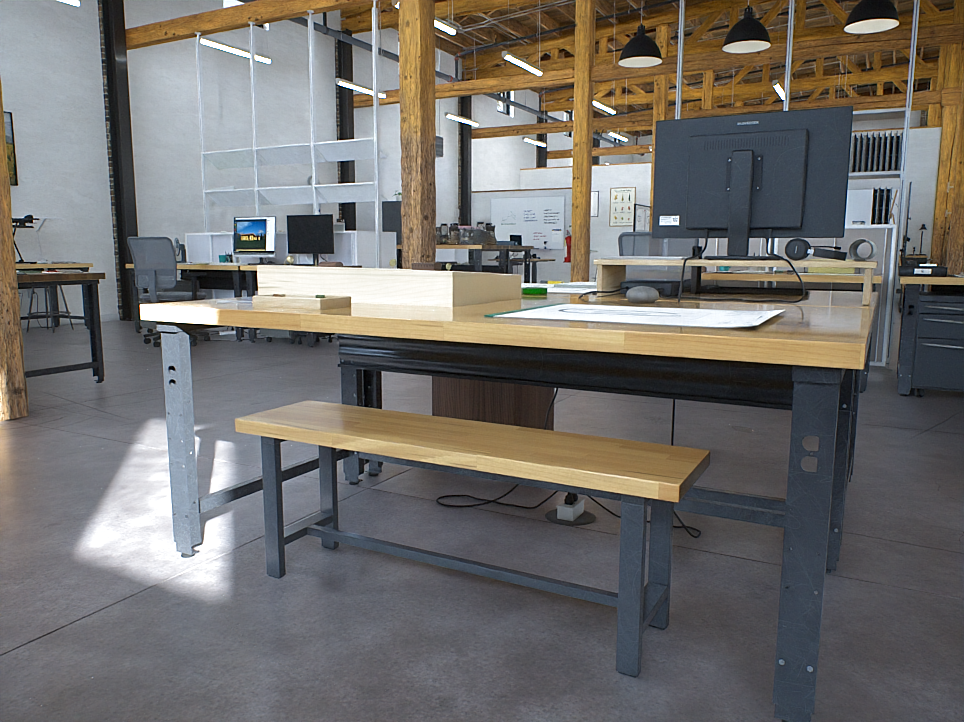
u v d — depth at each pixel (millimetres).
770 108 13898
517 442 1809
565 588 1792
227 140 11050
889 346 5708
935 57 18710
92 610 1901
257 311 1911
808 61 18208
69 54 8853
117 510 2631
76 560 2206
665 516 1772
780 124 2325
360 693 1549
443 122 16252
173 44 10108
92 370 5672
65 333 8162
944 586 2047
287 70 12021
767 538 2390
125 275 9659
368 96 13017
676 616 1879
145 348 6939
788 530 1391
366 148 7871
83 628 1810
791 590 1403
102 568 2152
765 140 2324
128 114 9328
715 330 1467
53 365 5911
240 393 4780
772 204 2338
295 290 2311
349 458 2918
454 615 1883
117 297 9652
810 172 2303
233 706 1503
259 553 2263
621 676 1614
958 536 2407
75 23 8888
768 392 2130
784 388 2108
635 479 1527
